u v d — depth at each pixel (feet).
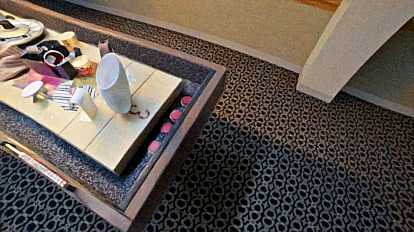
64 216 3.712
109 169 2.226
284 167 4.731
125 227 1.612
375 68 5.475
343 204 4.224
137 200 1.763
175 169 2.399
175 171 2.441
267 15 5.876
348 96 6.437
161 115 2.795
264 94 6.167
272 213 4.059
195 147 4.925
